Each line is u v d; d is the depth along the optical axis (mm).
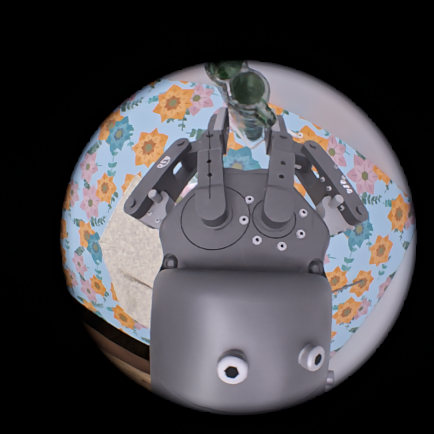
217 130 80
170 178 76
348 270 364
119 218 345
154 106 279
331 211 68
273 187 56
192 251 57
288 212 52
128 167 317
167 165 70
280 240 57
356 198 62
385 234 336
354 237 342
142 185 67
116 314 434
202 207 53
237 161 312
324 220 66
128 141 301
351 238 343
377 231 335
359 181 308
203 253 57
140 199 65
